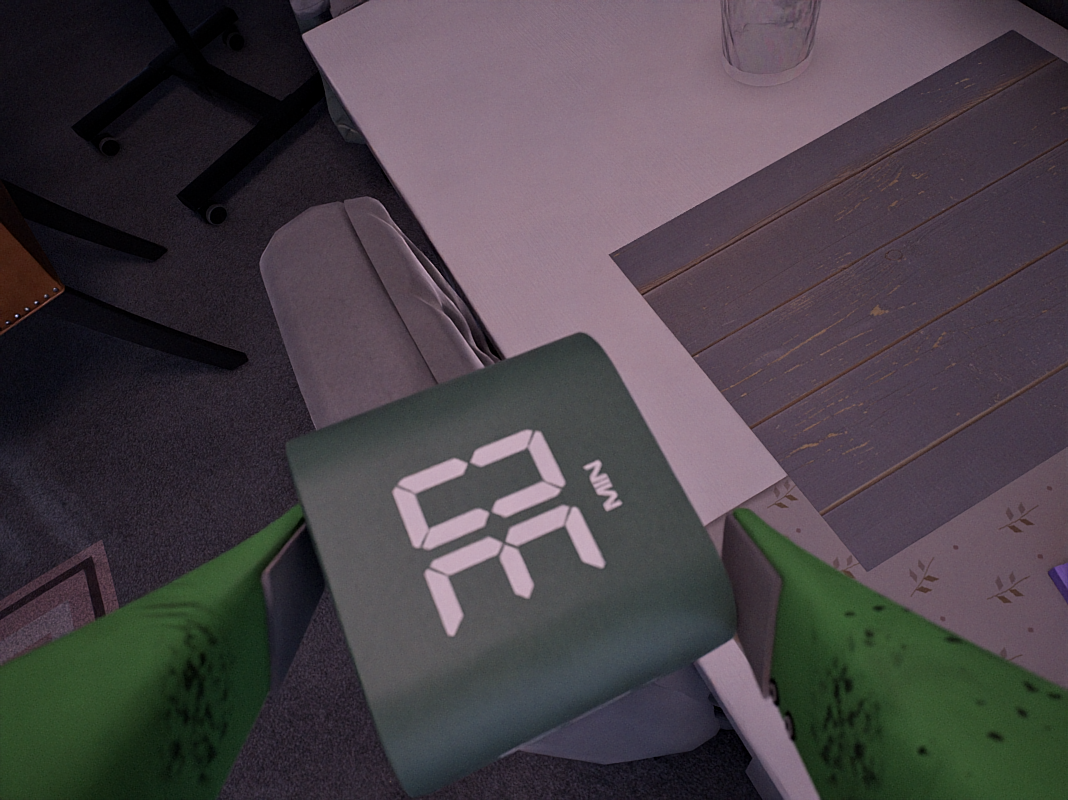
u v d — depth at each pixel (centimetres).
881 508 46.8
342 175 183.9
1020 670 7.9
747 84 67.1
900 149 60.2
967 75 62.6
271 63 212.3
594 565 11.4
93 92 221.9
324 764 118.0
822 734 8.9
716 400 52.6
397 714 10.4
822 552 46.3
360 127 74.3
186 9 234.8
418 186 68.6
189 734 8.1
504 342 58.4
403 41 79.7
